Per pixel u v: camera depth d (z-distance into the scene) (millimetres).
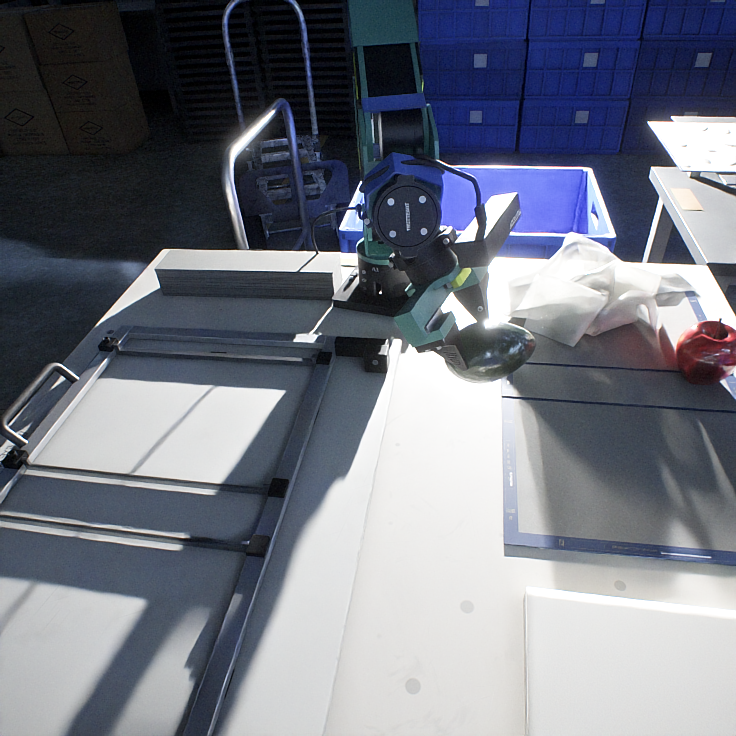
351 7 604
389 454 676
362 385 755
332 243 2757
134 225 3053
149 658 493
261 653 492
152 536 579
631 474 629
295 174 1657
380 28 591
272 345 829
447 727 450
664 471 629
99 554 577
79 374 807
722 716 420
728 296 2238
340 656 498
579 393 733
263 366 797
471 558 565
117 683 477
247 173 2288
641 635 472
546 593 507
